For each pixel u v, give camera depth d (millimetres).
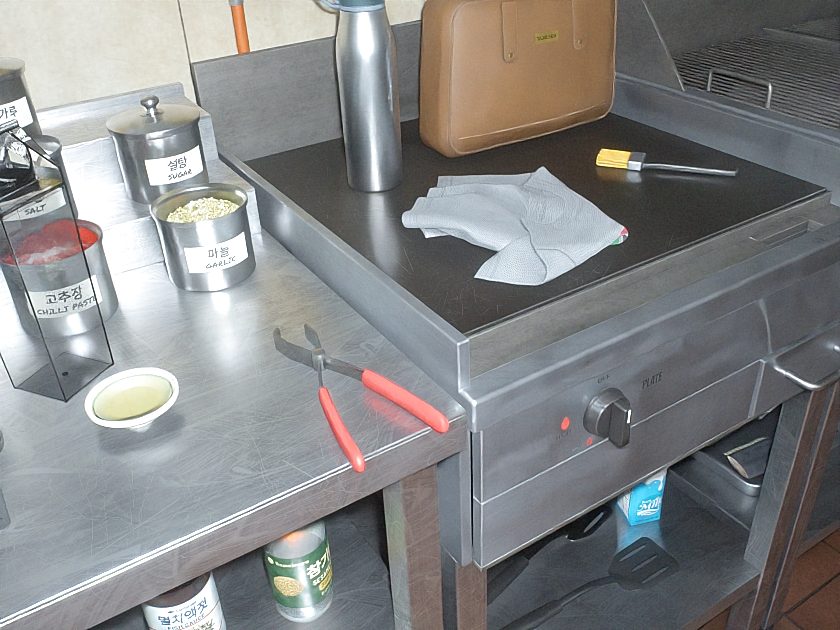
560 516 793
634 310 742
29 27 992
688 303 748
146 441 622
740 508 1343
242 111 1088
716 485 1390
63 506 566
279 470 588
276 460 597
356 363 697
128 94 998
